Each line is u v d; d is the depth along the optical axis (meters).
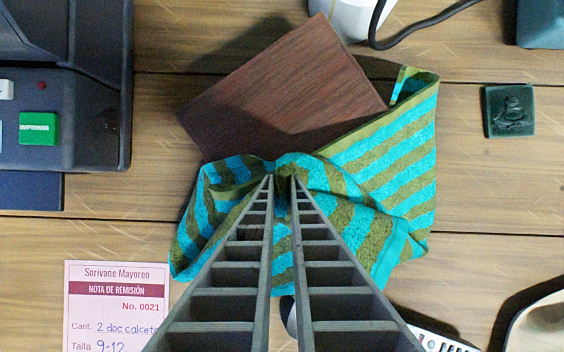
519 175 0.248
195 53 0.248
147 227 0.251
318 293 0.060
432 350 0.228
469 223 0.249
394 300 0.250
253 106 0.193
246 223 0.095
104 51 0.203
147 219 0.251
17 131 0.172
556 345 0.228
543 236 0.249
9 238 0.252
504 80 0.247
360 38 0.239
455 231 0.256
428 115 0.217
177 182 0.250
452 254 0.249
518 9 0.232
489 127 0.242
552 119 0.247
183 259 0.217
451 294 0.250
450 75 0.247
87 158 0.189
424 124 0.218
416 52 0.247
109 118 0.211
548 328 0.232
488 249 0.249
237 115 0.193
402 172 0.219
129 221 0.252
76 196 0.251
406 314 0.250
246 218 0.095
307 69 0.192
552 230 0.248
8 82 0.169
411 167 0.222
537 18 0.214
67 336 0.252
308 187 0.149
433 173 0.230
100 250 0.252
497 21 0.246
